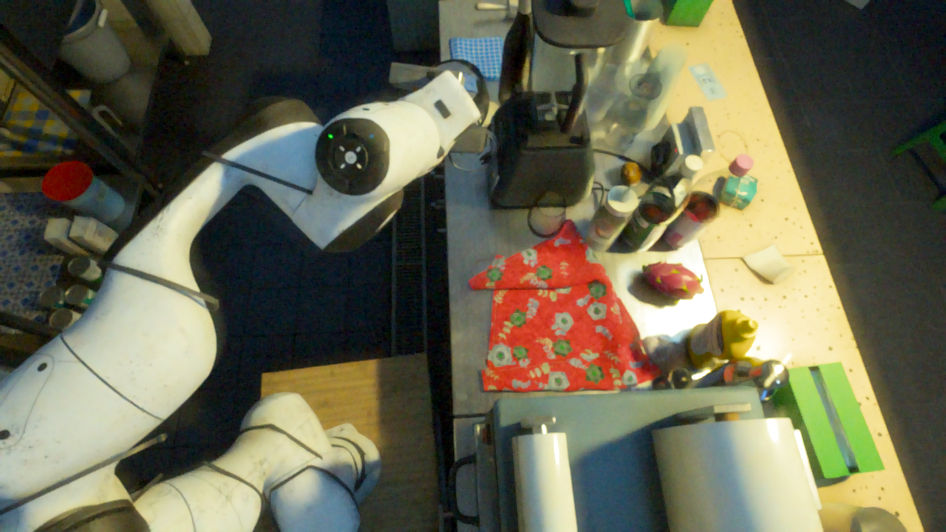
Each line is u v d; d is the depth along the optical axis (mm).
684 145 1023
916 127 2319
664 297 1014
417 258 1988
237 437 676
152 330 383
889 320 1936
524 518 462
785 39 2517
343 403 1071
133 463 1654
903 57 2493
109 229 1753
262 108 464
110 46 1927
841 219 2110
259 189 2080
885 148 2265
